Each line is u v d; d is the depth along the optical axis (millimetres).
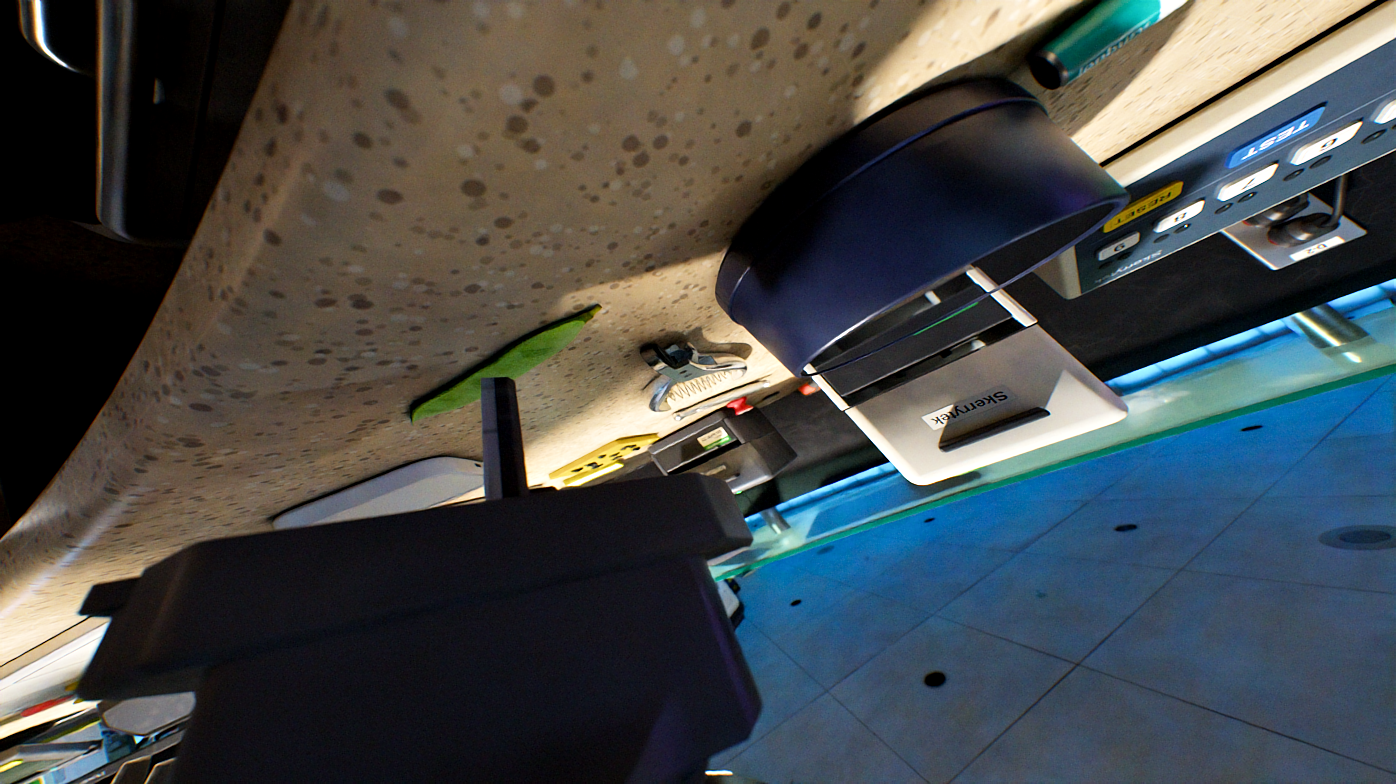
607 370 213
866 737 2760
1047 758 2114
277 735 57
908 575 4770
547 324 142
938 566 4659
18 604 176
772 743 3096
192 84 184
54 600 185
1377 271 439
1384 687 1782
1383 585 2214
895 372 274
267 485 167
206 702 58
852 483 8752
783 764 2851
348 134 65
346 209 74
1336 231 445
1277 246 469
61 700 430
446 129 68
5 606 175
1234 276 493
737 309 166
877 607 4372
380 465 201
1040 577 3622
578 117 75
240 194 80
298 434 140
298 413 128
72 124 379
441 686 65
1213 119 215
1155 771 1854
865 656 3633
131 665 58
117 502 135
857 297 121
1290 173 265
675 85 78
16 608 178
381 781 56
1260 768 1702
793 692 3588
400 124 65
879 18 83
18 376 530
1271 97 205
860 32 84
